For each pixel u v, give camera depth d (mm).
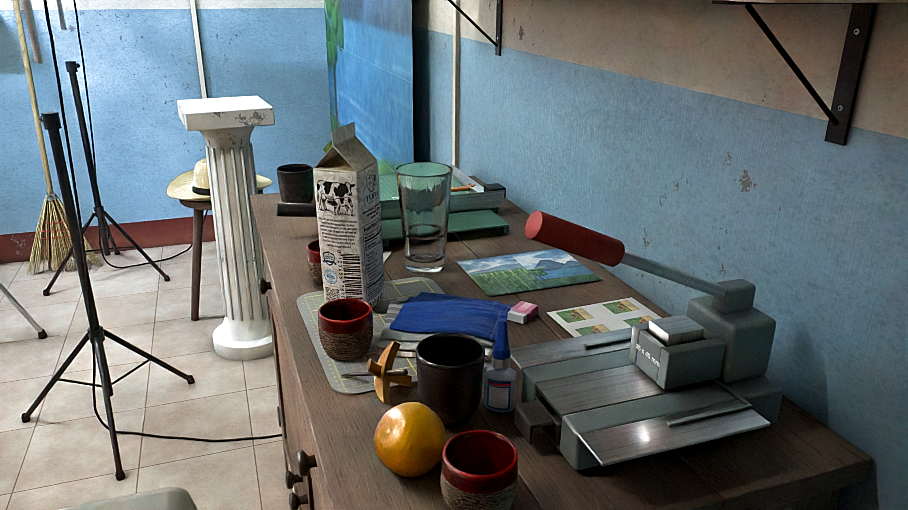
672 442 655
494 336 906
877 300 692
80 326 2625
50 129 1714
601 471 693
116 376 2300
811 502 729
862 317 711
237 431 2026
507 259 1206
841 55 700
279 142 3413
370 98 2458
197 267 2602
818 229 750
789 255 793
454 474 603
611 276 1146
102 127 3130
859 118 689
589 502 652
